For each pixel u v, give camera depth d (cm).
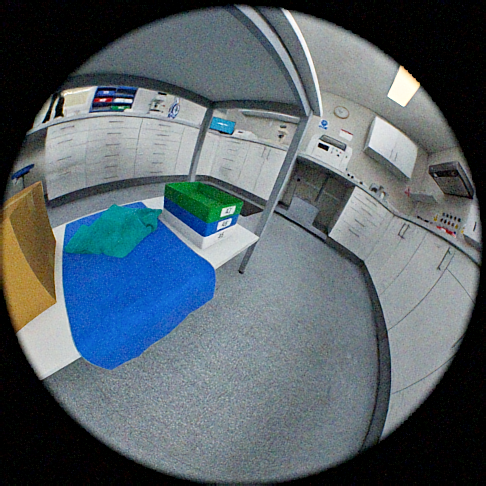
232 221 47.4
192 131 139.3
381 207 101.0
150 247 34.6
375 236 115.5
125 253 28.1
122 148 84.8
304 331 53.1
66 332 7.3
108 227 31.7
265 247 103.7
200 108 160.7
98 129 47.9
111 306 17.6
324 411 18.7
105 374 14.5
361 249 131.2
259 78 20.2
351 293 88.7
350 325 60.2
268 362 38.5
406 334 26.2
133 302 20.6
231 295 60.4
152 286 25.4
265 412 21.3
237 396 25.8
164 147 126.2
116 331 15.0
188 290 30.1
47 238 11.1
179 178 182.3
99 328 12.9
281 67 10.6
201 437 10.0
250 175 182.9
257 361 38.3
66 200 57.2
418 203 79.1
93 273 20.1
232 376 31.8
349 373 33.1
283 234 135.3
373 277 96.9
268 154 153.6
